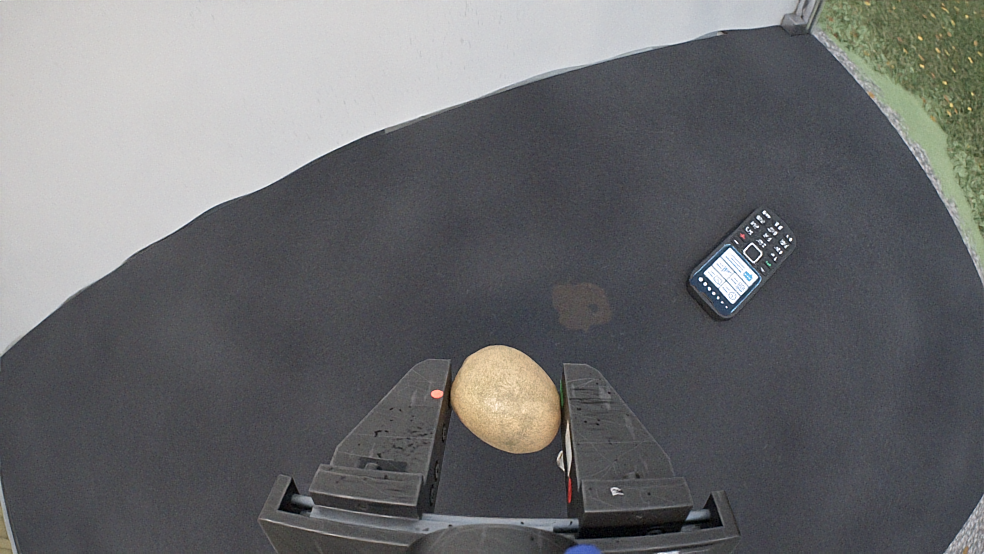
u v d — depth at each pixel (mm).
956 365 338
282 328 430
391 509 125
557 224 452
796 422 352
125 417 398
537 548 103
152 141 378
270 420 393
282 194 497
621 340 401
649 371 388
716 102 505
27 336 455
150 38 281
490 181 478
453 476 365
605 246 439
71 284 458
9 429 388
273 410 397
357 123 498
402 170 494
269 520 118
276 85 402
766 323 394
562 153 486
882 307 384
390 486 130
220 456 380
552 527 125
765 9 534
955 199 1283
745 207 445
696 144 481
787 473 335
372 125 510
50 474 363
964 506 258
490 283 433
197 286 458
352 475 133
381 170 496
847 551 288
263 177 491
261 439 386
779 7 535
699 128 490
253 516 355
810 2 507
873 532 289
